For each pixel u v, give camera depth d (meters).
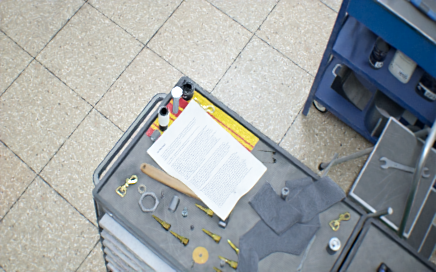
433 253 2.736
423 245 2.523
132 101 3.042
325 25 3.299
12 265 2.645
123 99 3.044
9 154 2.885
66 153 2.902
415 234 2.314
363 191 2.153
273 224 1.789
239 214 1.809
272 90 3.102
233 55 3.185
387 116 2.870
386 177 2.180
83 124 2.974
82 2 3.298
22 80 3.069
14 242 2.694
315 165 2.927
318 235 1.786
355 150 2.970
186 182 1.833
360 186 2.161
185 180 1.839
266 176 1.866
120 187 1.822
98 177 1.916
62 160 2.885
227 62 3.165
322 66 2.700
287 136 2.991
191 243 1.763
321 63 2.691
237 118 1.936
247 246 1.741
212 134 1.917
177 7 3.307
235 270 1.732
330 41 2.560
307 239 1.762
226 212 1.786
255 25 3.276
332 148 2.971
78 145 2.924
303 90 3.110
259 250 1.755
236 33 3.248
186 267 1.731
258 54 3.195
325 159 2.943
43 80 3.074
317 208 1.818
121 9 3.286
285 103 3.072
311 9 3.343
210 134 1.917
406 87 2.551
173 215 1.800
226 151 1.893
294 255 1.757
